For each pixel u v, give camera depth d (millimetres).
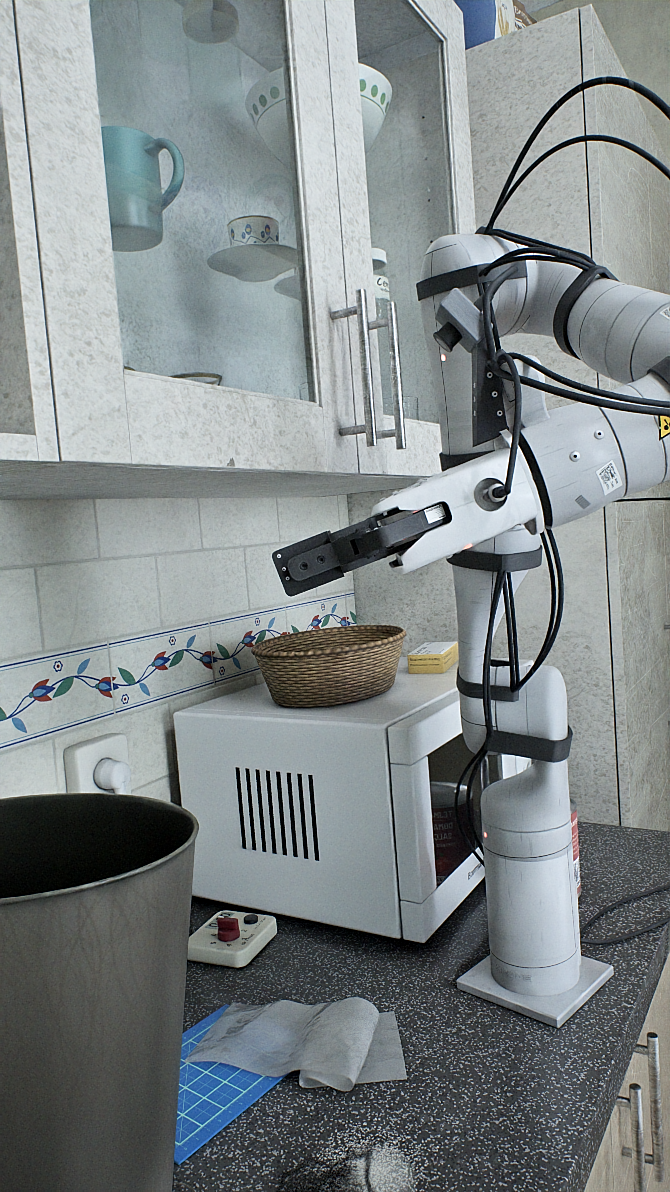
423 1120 695
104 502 1068
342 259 946
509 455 521
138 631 1114
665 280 1815
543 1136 667
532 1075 741
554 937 838
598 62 1317
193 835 565
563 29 1308
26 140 578
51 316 589
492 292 539
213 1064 787
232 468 768
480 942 981
